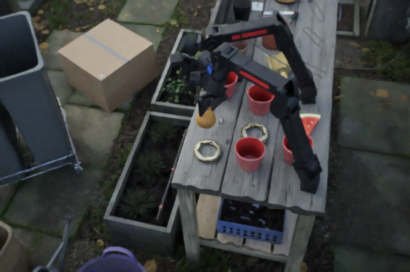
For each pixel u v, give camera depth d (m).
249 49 2.128
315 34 2.152
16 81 2.105
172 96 2.793
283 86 1.358
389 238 2.295
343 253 2.266
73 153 2.574
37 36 3.708
